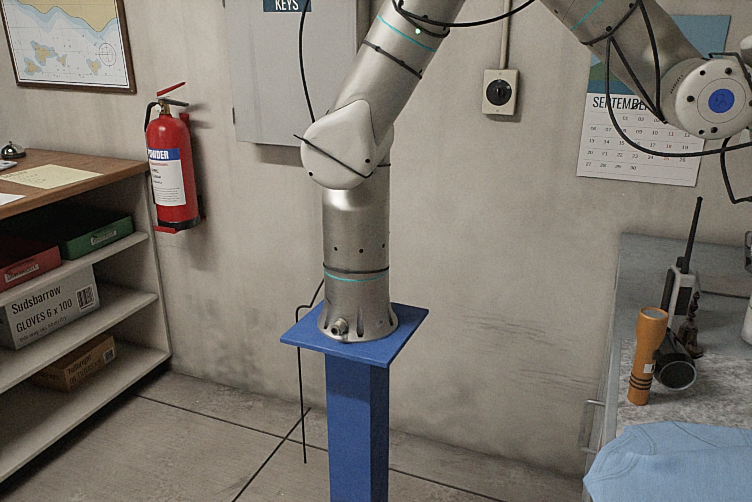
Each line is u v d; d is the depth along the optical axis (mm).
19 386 2361
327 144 929
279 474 2064
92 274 2314
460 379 2086
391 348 1098
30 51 2287
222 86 2033
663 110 843
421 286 2013
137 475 2061
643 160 1607
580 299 1816
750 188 1538
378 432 1255
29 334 2110
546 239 1791
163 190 2074
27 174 2088
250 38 1818
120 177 2150
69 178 2039
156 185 2080
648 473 814
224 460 2128
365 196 1042
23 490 1998
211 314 2436
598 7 832
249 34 1815
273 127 1898
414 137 1836
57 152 2408
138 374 2436
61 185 1960
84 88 2250
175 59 2067
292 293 2236
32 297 2097
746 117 752
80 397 2294
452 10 852
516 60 1644
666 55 851
